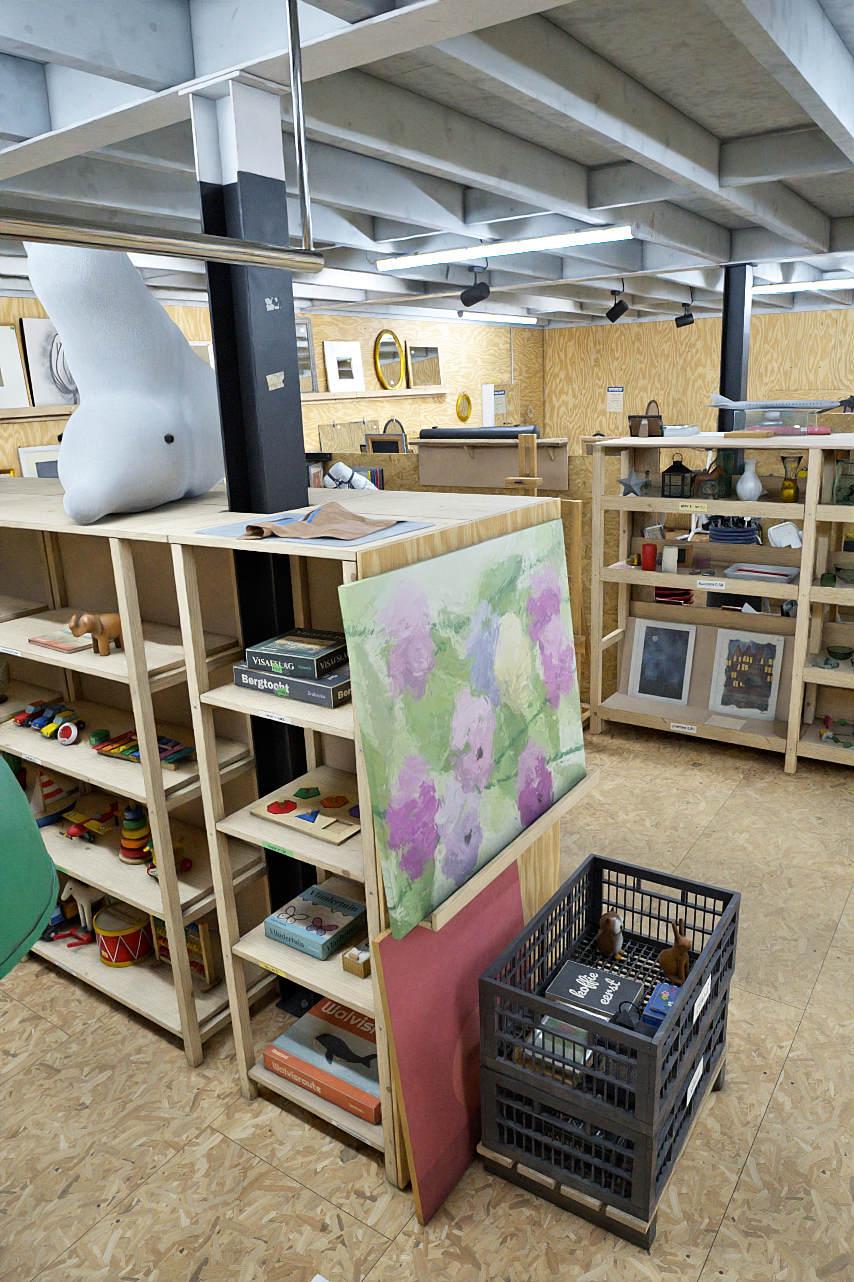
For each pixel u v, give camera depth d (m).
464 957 1.991
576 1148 1.921
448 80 2.568
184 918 2.281
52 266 1.967
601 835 3.528
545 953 2.124
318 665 1.845
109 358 2.124
